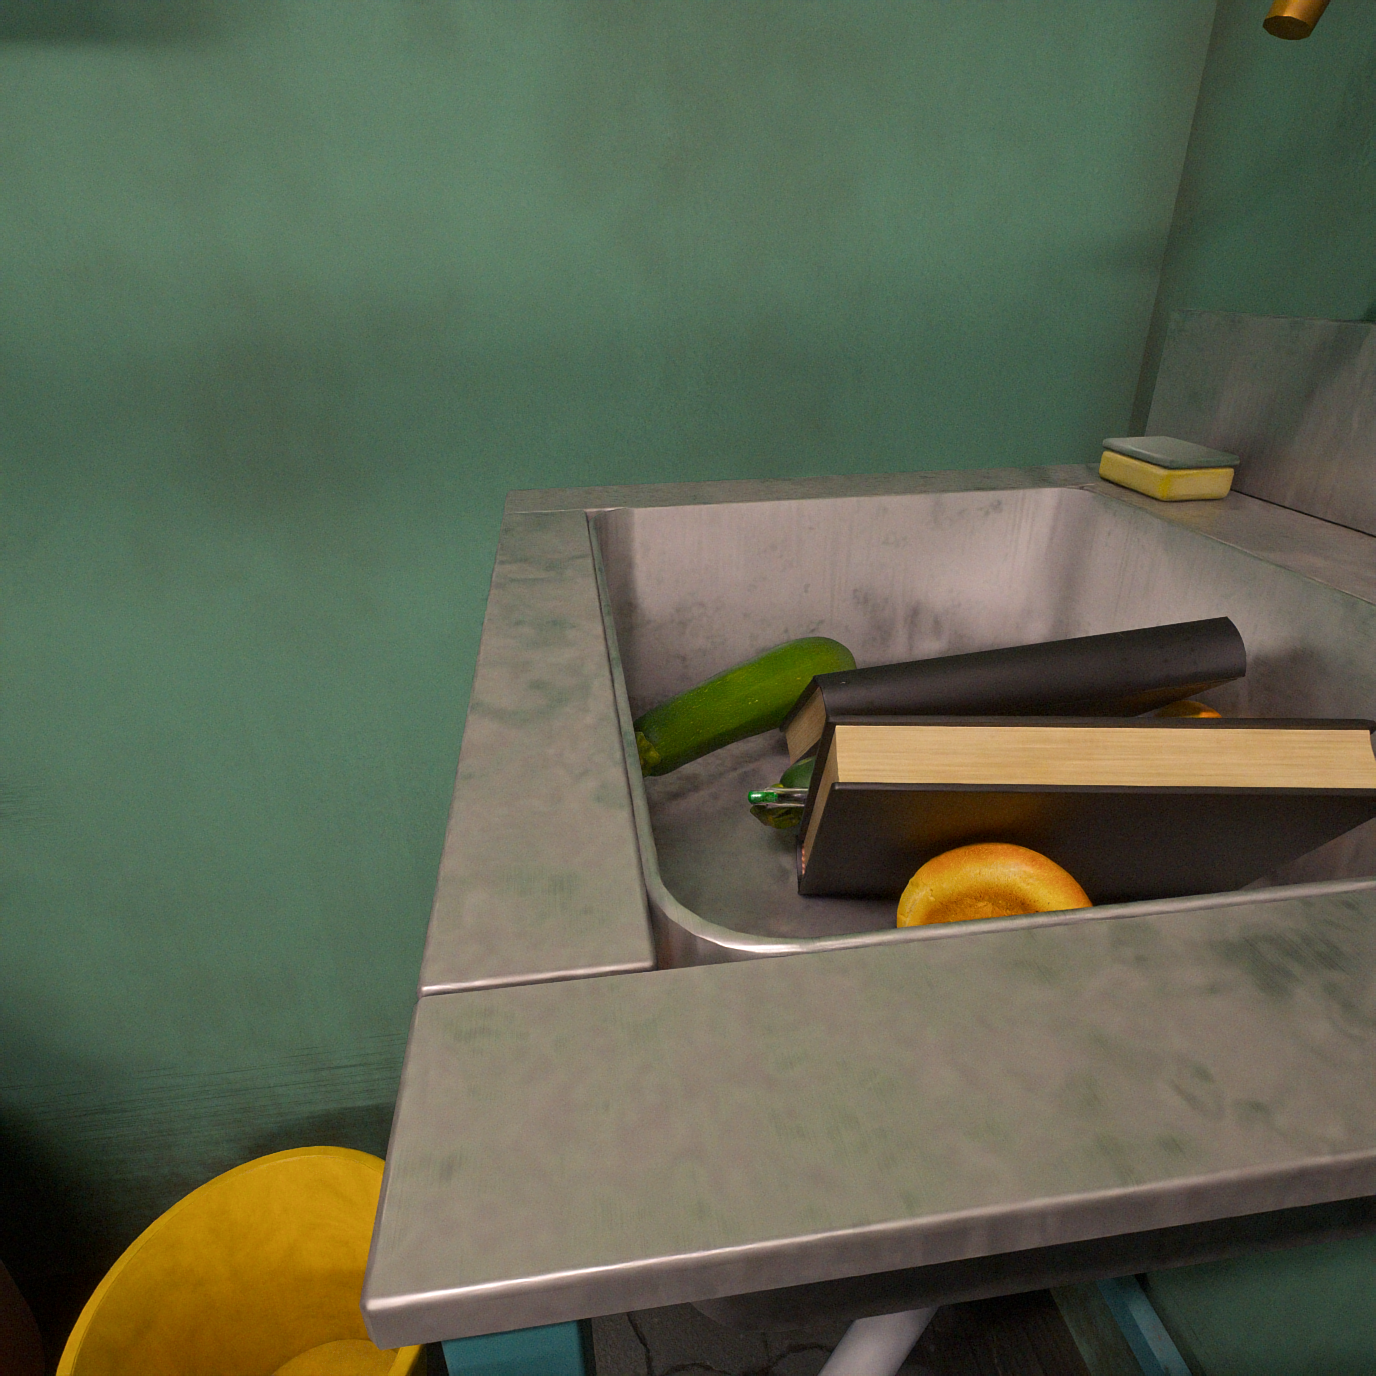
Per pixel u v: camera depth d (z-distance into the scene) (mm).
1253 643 419
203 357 543
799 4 505
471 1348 133
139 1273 683
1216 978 173
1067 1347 816
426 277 540
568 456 600
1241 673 396
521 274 547
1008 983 173
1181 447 527
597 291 557
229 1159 850
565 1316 127
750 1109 148
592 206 536
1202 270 562
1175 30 537
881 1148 141
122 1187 847
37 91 475
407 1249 128
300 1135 849
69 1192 840
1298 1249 541
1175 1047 158
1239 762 307
